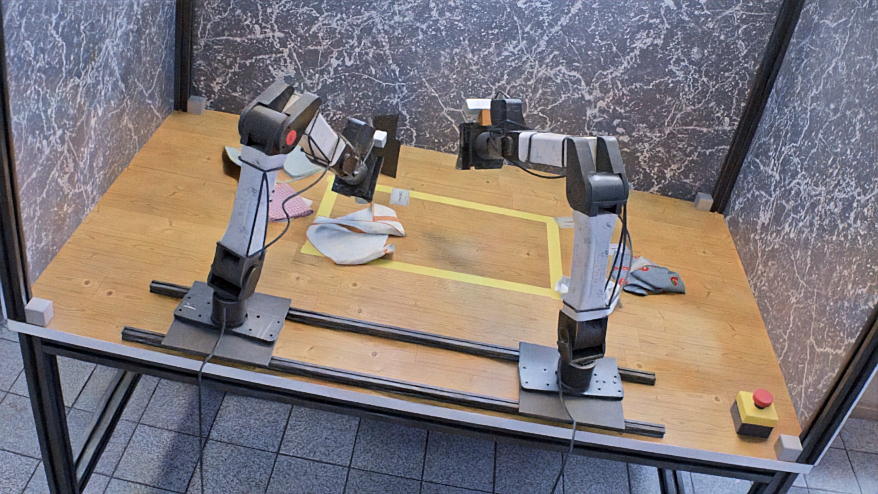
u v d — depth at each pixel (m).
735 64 2.071
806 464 1.501
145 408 2.315
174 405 2.344
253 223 1.402
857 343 1.367
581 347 1.482
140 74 1.915
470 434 1.524
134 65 1.863
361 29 2.102
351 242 1.829
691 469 1.538
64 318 1.484
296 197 1.929
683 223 2.191
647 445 1.495
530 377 1.529
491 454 2.411
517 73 2.137
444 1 2.045
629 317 1.799
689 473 2.474
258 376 1.471
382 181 2.095
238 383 1.513
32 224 1.493
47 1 1.371
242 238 1.429
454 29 2.084
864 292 1.446
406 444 2.387
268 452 2.269
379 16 2.079
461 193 2.114
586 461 2.448
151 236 1.739
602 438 1.492
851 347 1.385
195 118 2.205
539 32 2.071
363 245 1.815
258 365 1.451
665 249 2.063
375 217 1.928
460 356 1.600
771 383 1.689
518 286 1.823
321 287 1.701
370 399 1.480
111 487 2.064
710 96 2.126
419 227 1.950
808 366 1.609
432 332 1.645
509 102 1.637
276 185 1.955
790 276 1.773
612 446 1.516
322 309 1.644
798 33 1.940
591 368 1.494
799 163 1.826
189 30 2.094
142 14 1.843
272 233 1.827
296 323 1.595
